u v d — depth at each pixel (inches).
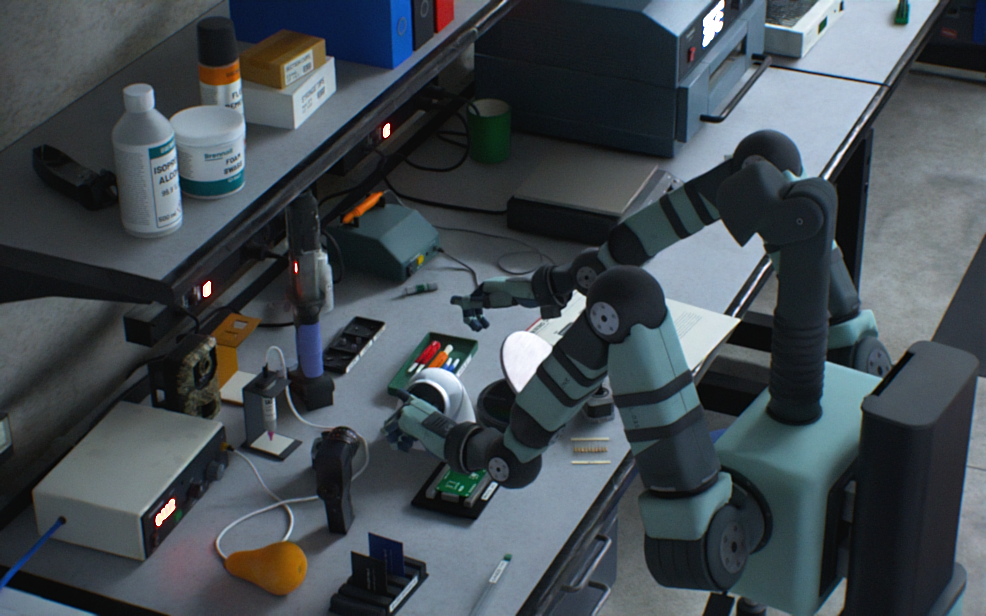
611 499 111.27
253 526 109.16
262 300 129.71
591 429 116.77
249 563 103.94
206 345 115.17
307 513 110.11
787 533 94.13
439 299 129.59
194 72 111.77
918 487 91.59
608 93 144.96
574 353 92.25
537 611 103.26
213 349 116.08
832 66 160.00
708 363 123.89
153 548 106.47
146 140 95.92
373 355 123.89
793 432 95.96
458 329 126.40
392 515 109.88
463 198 141.45
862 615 96.16
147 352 131.69
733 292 129.96
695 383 122.08
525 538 108.00
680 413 90.62
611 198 135.27
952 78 231.88
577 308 128.37
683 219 106.28
